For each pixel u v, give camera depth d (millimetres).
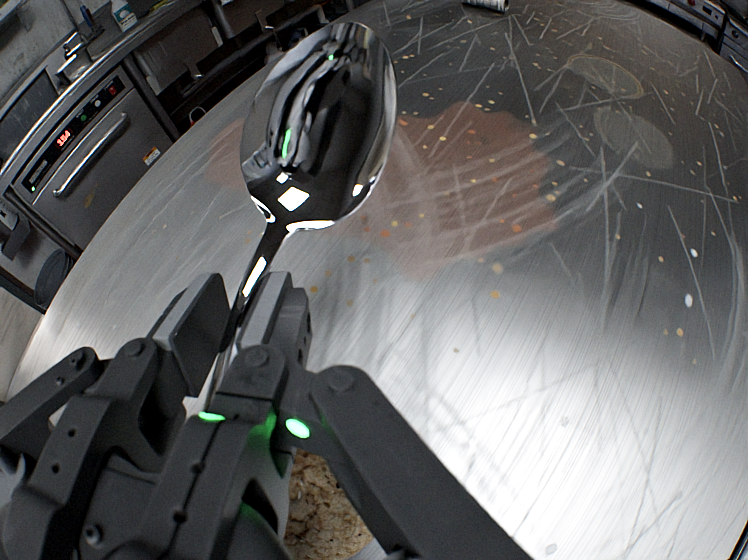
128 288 256
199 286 101
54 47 868
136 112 1062
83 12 718
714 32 703
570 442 151
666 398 145
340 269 224
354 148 103
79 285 275
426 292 207
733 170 199
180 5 915
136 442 58
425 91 298
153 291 248
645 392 151
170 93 1676
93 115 903
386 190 248
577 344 175
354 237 234
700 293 165
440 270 212
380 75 88
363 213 242
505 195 228
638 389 153
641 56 302
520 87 284
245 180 106
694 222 189
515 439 160
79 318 255
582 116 255
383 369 191
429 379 183
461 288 204
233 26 1225
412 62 329
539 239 209
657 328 165
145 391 66
